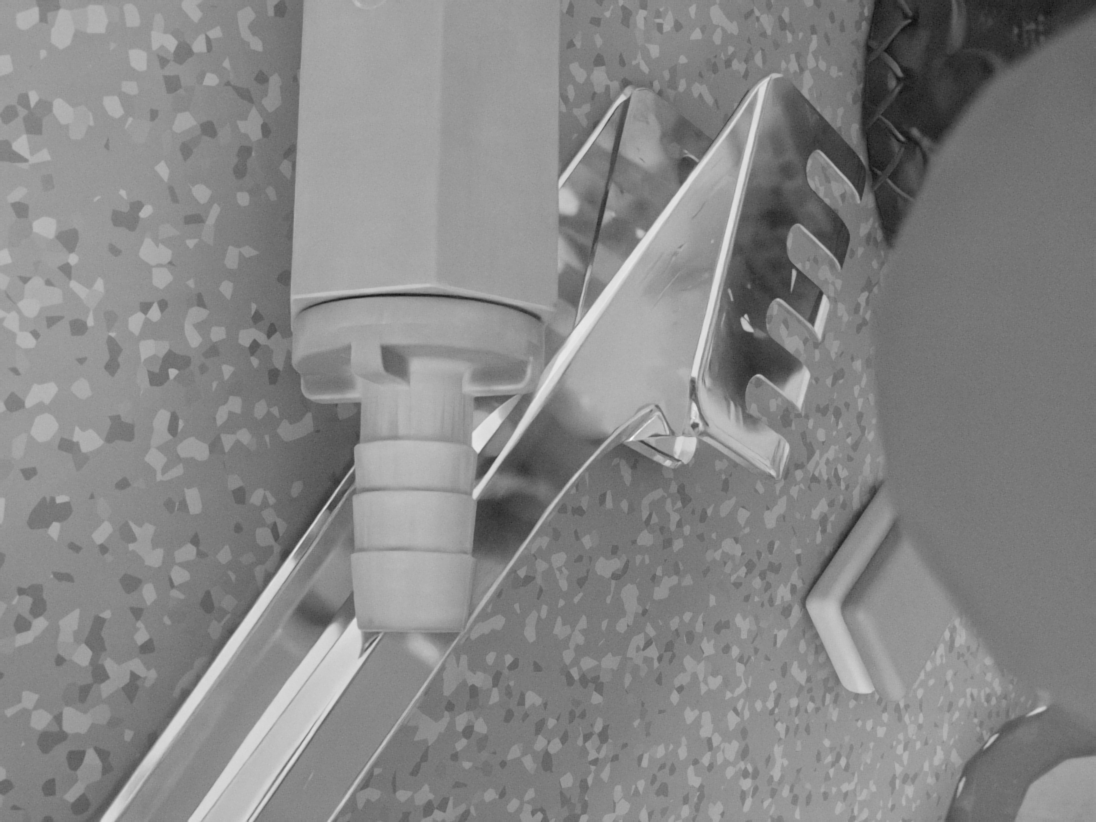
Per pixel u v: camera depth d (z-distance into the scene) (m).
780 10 0.255
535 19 0.167
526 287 0.161
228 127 0.177
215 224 0.177
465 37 0.160
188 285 0.175
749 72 0.250
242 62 0.178
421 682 0.174
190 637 0.179
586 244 0.221
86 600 0.168
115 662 0.172
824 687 0.282
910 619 0.274
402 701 0.172
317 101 0.162
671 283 0.197
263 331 0.183
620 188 0.225
